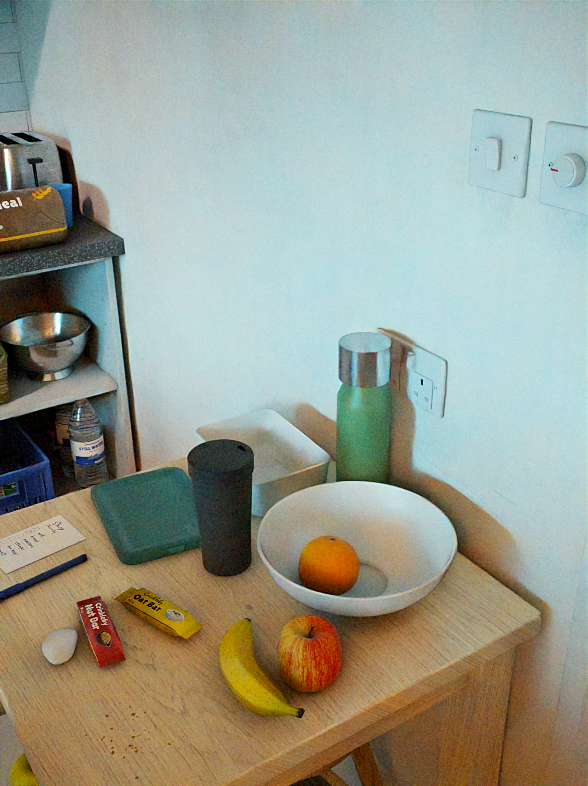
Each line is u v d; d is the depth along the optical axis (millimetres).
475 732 1116
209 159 1557
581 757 1087
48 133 2296
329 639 933
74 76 2026
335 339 1353
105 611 1048
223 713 926
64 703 942
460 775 1169
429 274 1122
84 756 877
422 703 1058
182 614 1040
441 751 1195
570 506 1012
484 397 1092
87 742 893
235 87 1416
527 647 1145
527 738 1194
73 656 1007
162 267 1867
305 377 1463
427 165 1072
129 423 2258
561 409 985
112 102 1871
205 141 1553
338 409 1193
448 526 1089
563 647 1084
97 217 2136
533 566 1094
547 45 874
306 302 1399
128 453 2290
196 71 1515
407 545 1134
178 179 1688
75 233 2063
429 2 997
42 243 1949
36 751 883
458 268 1072
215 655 1005
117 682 969
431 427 1201
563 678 1075
